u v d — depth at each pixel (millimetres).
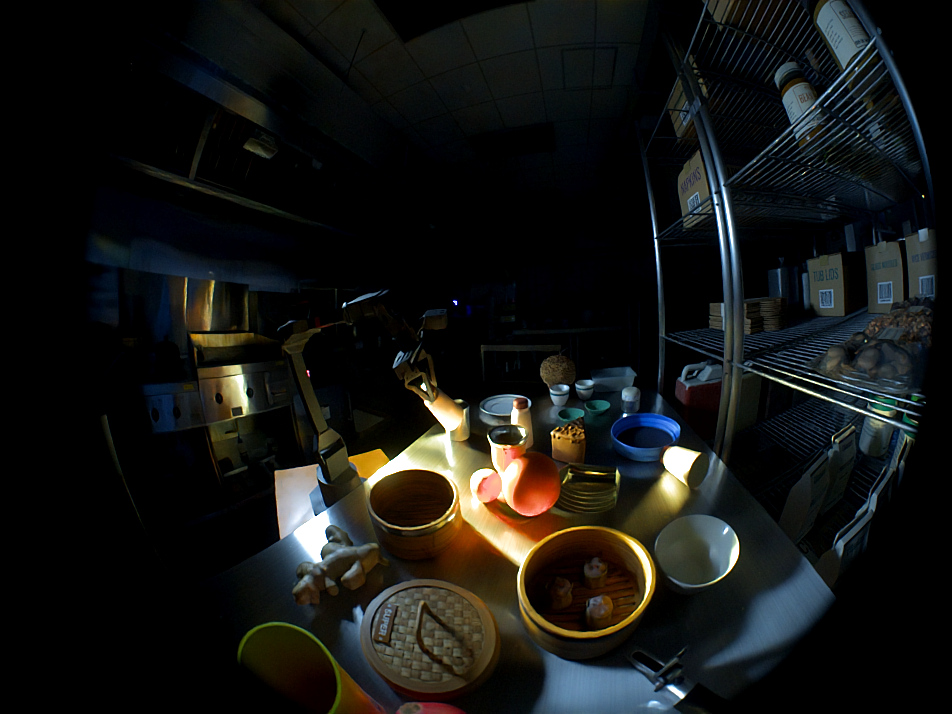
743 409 593
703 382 678
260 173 1228
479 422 696
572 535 221
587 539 218
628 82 2210
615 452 473
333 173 1918
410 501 328
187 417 296
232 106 528
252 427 1031
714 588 91
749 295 3057
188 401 326
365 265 2845
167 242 477
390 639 78
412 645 79
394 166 2603
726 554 111
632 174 3670
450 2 1338
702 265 3632
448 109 2714
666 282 4284
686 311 3602
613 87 2329
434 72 2112
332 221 2203
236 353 806
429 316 474
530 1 1379
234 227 1125
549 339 2103
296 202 1693
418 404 2790
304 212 1830
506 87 2435
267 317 1198
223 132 761
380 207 2740
